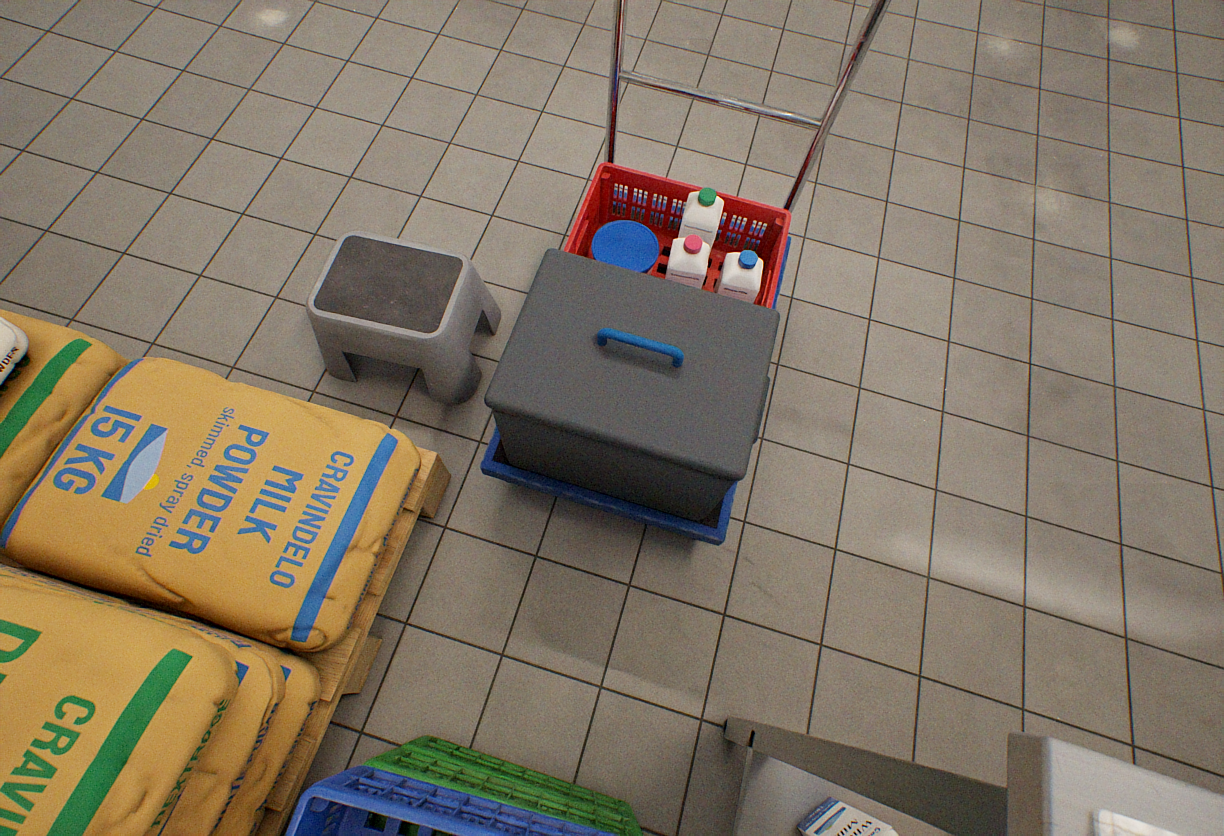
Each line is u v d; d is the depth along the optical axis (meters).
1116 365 1.505
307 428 1.053
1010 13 2.006
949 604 1.263
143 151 1.621
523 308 0.961
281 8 1.857
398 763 0.876
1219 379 1.503
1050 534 1.331
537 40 1.859
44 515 0.976
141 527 0.975
